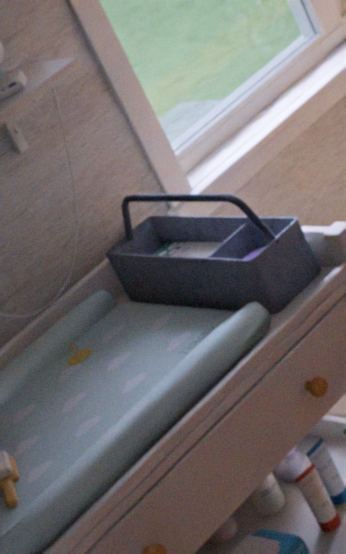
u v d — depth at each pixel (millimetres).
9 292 2595
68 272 2676
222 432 2180
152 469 2104
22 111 2592
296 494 2645
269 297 2331
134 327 2482
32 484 2171
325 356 2314
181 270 2457
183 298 2509
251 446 2220
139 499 2094
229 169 2871
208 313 2398
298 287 2366
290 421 2271
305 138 3050
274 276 2330
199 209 2858
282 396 2257
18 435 2331
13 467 2218
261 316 2278
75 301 2634
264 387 2231
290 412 2270
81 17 2647
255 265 2305
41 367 2503
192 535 2153
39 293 2637
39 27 2605
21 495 2158
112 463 2094
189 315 2424
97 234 2714
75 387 2387
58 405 2359
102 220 2720
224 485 2189
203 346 2234
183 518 2140
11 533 2015
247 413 2211
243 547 2462
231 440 2193
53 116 2635
